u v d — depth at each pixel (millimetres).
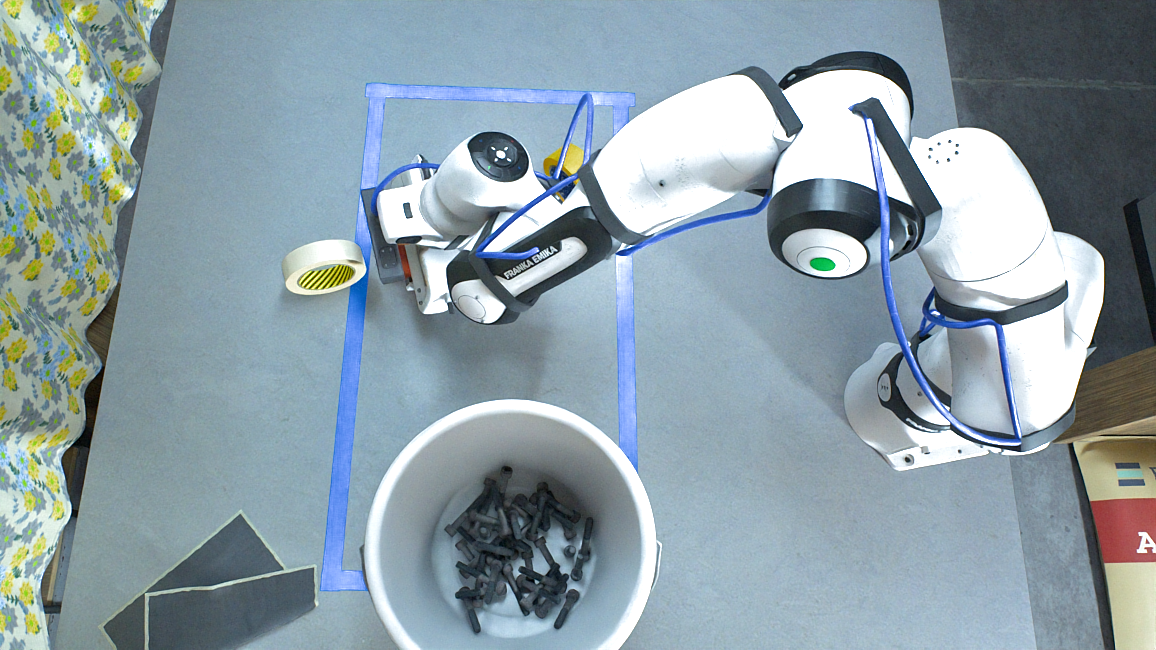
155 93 2101
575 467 983
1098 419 1766
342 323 1167
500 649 951
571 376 1158
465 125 1273
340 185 1232
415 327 1170
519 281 854
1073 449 1921
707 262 1220
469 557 1058
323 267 1191
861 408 1125
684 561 1088
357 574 1064
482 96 1289
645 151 728
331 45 1306
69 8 1067
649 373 1164
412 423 1128
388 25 1323
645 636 1057
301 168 1238
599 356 1169
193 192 1218
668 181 723
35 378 1004
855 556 1099
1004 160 643
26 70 945
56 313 1070
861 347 1190
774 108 680
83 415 1105
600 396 1151
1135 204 2079
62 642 1023
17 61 928
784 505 1116
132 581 1049
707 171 697
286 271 1094
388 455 1113
